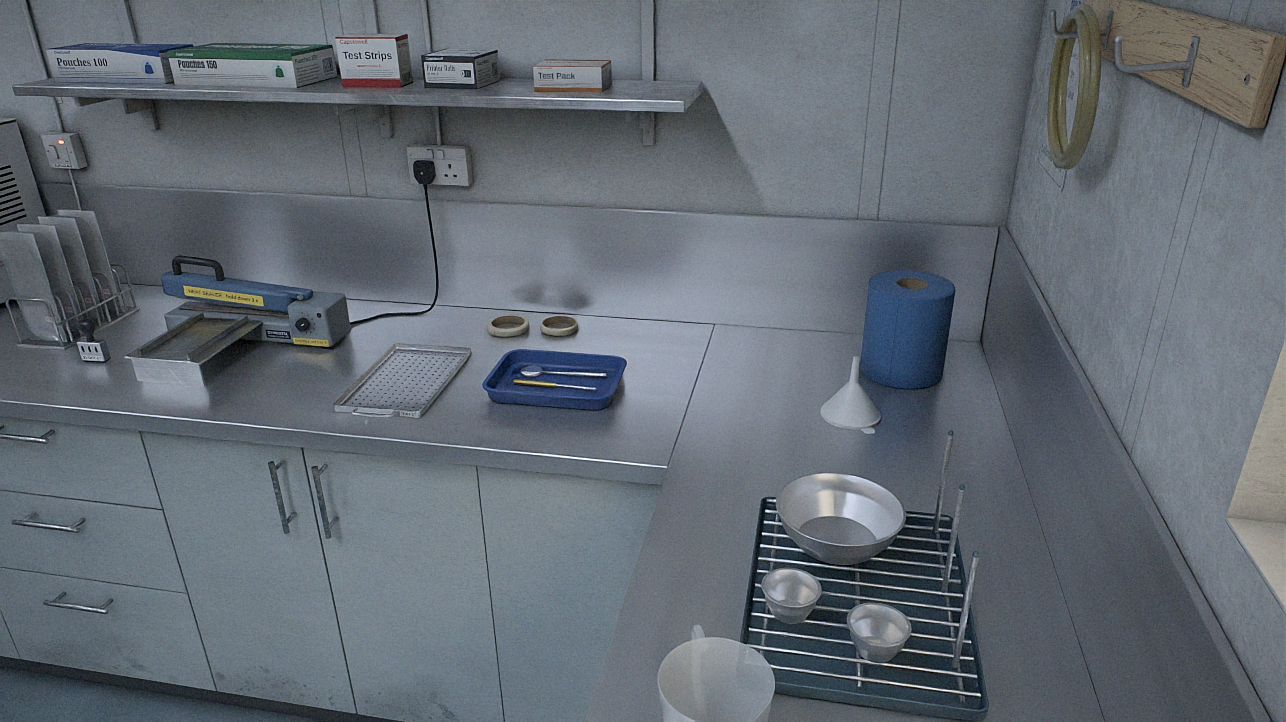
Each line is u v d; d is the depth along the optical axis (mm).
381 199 2176
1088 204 1334
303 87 1890
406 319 2189
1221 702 778
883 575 1295
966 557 1336
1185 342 947
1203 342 903
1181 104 1009
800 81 1876
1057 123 1540
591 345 2038
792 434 1668
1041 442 1439
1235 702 754
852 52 1832
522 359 1941
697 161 1993
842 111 1885
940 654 1118
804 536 1247
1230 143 878
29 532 2055
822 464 1573
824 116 1897
